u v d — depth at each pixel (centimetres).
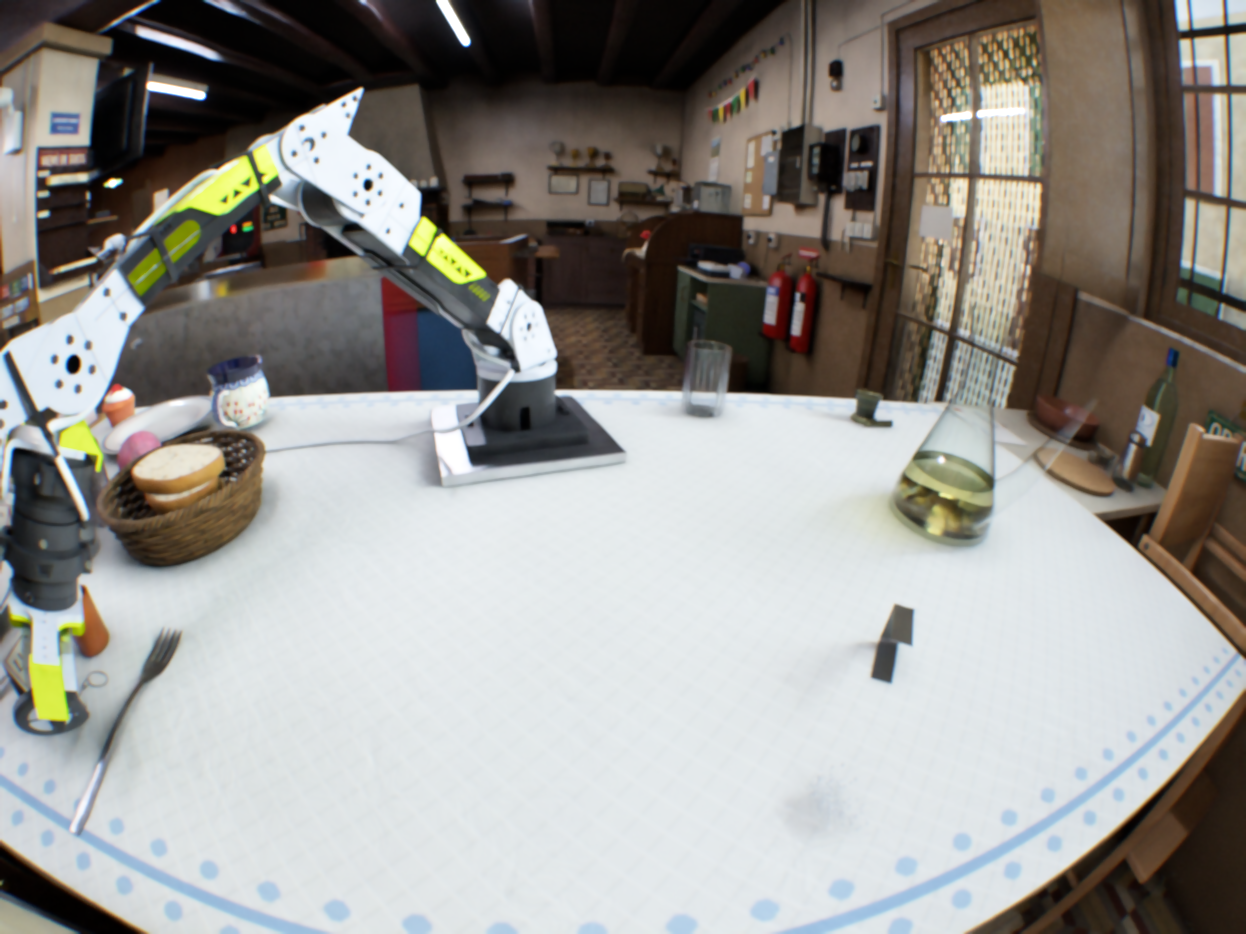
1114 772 19.8
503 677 31.4
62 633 15.9
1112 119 58.5
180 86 227.0
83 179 114.7
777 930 16.7
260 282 104.3
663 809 23.5
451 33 340.0
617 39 346.2
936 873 17.9
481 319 49.1
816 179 225.3
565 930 16.8
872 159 188.0
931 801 22.3
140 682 22.9
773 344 325.5
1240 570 42.6
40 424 13.7
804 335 266.0
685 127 526.2
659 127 535.9
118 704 20.8
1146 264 75.7
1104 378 92.9
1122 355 85.6
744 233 366.5
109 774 15.9
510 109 506.3
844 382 238.7
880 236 193.7
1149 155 62.1
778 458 64.1
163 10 126.2
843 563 44.4
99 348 17.1
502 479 55.4
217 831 16.6
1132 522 83.9
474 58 381.3
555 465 57.1
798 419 77.4
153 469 37.5
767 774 25.5
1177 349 67.0
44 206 93.9
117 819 13.6
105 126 119.2
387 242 35.9
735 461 62.6
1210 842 33.1
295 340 113.8
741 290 309.9
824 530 49.4
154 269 19.2
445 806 22.4
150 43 157.6
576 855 20.7
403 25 295.1
